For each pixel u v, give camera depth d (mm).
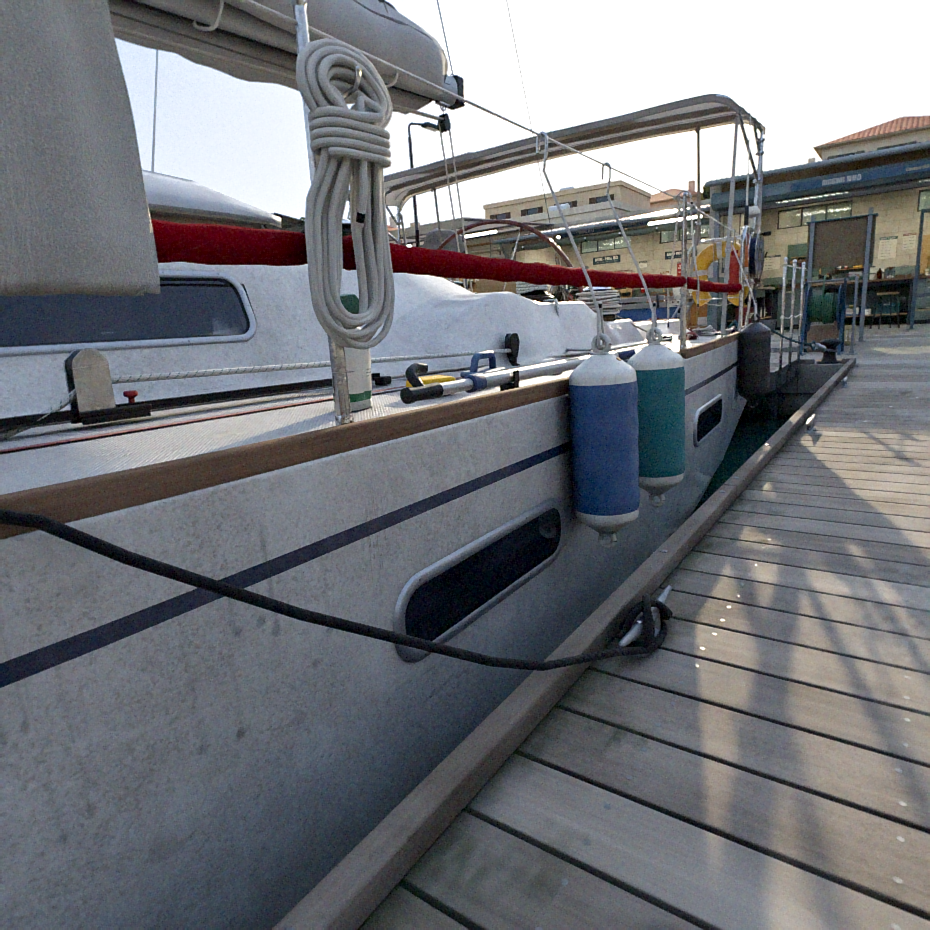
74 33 650
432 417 1138
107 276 677
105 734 698
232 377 1683
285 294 1912
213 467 783
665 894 663
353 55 864
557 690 993
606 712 972
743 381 3629
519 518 1409
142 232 712
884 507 1820
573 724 949
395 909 667
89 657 677
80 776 682
